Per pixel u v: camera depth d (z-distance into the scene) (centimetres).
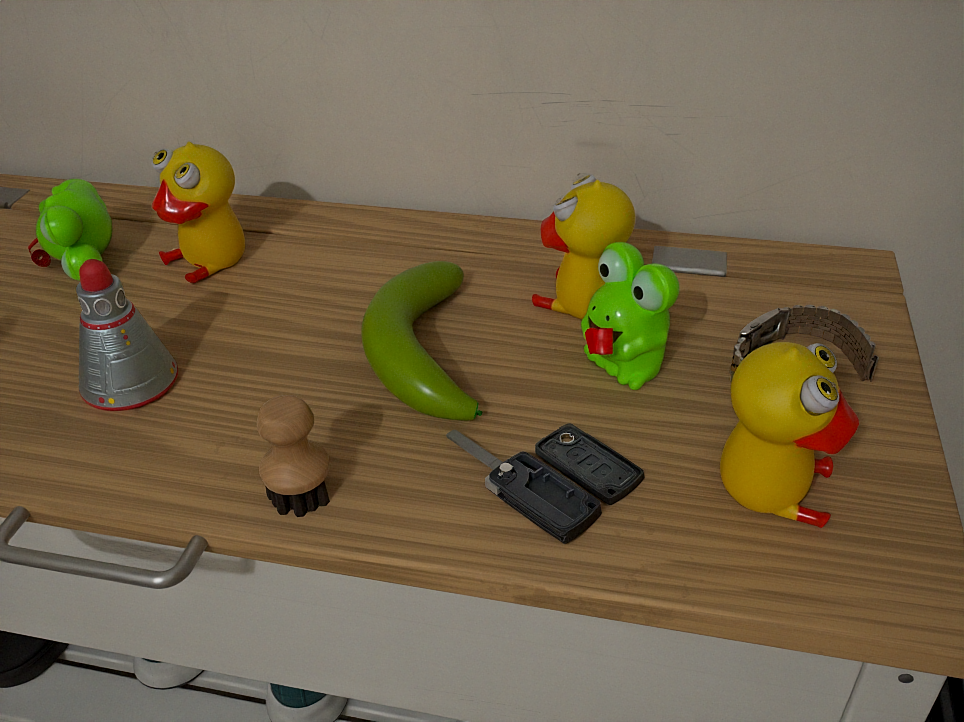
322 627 62.4
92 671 87.5
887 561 50.8
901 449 57.8
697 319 69.4
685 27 71.1
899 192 75.3
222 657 67.8
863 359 62.7
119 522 55.4
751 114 74.1
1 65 87.1
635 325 60.4
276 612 62.6
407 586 57.5
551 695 61.3
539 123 78.6
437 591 57.1
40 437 60.9
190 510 55.3
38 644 86.1
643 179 79.6
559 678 59.9
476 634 59.0
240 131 85.7
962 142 71.8
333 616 61.3
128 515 55.2
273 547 53.4
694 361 65.4
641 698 59.2
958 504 93.6
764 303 70.8
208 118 85.6
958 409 86.7
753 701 56.8
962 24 66.7
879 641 47.0
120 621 67.9
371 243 80.3
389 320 63.0
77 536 62.3
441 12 74.7
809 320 66.3
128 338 61.1
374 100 80.7
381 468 57.7
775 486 51.7
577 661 58.3
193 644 67.6
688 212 80.5
